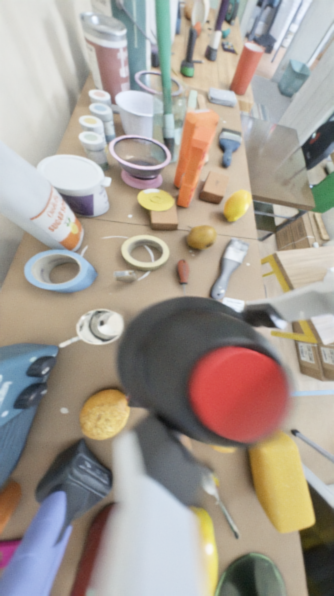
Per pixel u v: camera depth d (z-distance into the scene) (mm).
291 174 967
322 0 1712
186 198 307
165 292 273
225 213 326
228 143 403
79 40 397
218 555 187
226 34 648
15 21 235
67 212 220
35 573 103
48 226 191
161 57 235
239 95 541
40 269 229
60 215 204
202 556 148
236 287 300
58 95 341
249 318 79
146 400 53
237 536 192
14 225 266
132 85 406
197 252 309
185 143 259
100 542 152
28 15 255
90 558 143
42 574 104
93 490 164
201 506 197
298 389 1017
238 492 208
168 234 310
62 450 191
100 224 291
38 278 215
